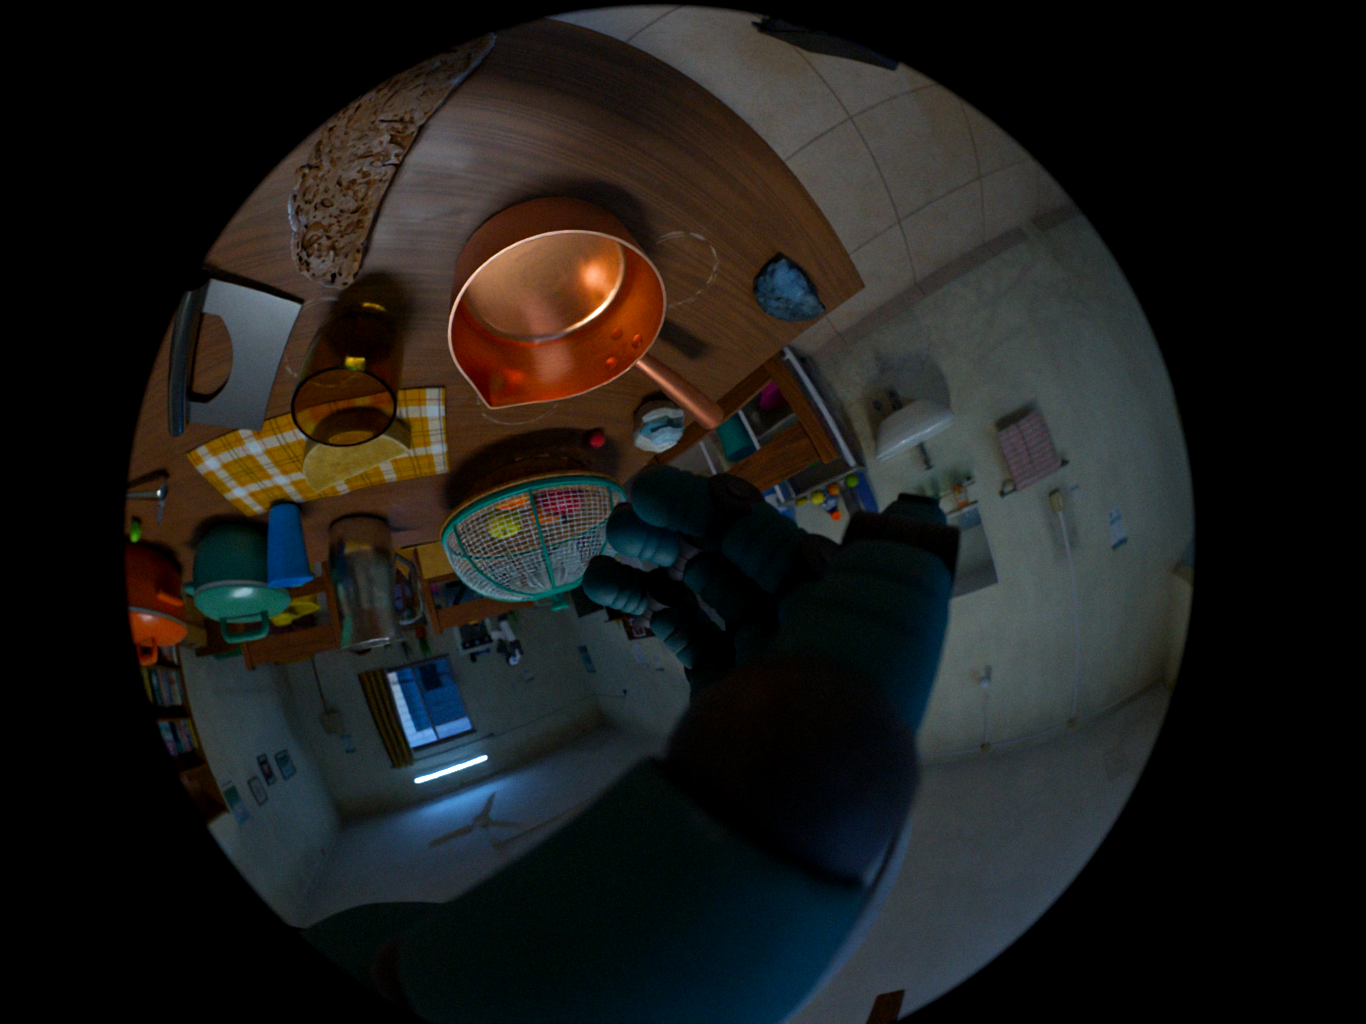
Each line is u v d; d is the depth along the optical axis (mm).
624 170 107
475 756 3292
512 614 4103
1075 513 611
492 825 1748
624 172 109
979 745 1006
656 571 94
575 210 108
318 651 507
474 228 113
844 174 438
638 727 3833
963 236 552
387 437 219
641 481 67
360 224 57
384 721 2624
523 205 104
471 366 172
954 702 1186
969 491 1098
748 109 249
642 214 147
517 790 2854
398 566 670
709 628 88
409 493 364
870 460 1491
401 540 479
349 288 95
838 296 270
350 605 301
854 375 1443
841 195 534
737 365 378
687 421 494
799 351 1538
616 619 3268
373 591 330
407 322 153
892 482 1419
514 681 4085
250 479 142
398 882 929
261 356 72
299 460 184
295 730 1622
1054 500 702
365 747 2371
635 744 3590
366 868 926
